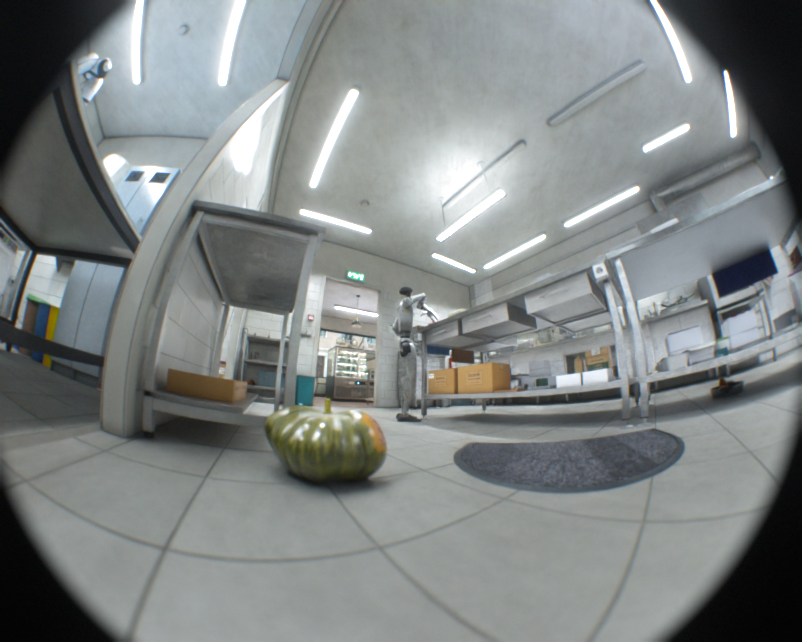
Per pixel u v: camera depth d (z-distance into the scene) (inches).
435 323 84.76
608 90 32.00
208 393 26.27
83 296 25.52
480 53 39.72
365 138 82.10
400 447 37.39
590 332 97.97
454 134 77.66
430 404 168.77
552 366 114.24
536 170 87.69
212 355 57.77
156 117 41.45
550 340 130.10
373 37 37.34
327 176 102.99
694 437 10.19
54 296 23.18
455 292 211.30
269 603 3.95
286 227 33.75
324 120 71.49
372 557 8.64
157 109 37.99
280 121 54.47
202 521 7.98
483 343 88.90
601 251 110.37
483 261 177.57
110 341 14.92
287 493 15.65
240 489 14.11
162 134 51.75
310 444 17.65
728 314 29.71
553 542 7.54
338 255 161.04
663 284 37.07
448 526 12.04
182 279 29.90
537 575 5.36
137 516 4.98
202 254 36.73
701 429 10.55
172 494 9.19
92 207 14.52
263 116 37.59
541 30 22.75
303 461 17.48
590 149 64.77
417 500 16.54
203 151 24.85
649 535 3.78
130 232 23.62
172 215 21.62
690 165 34.93
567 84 40.07
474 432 50.23
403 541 10.46
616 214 97.43
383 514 13.98
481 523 11.76
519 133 70.38
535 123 63.13
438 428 59.34
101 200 13.38
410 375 79.72
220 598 3.15
